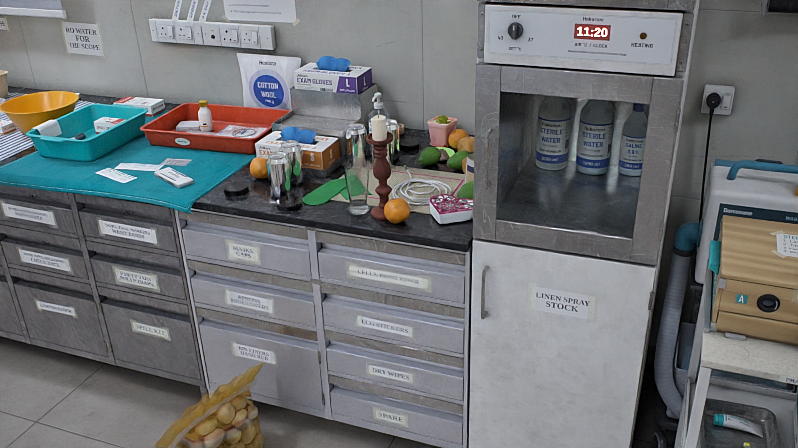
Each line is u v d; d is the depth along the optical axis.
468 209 2.025
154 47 2.971
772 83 2.218
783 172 2.143
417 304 2.092
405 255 2.034
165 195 2.232
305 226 2.089
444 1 2.468
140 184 2.317
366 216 2.081
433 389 2.207
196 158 2.499
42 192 2.449
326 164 2.346
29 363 2.916
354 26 2.622
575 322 1.931
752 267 1.615
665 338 2.258
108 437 2.537
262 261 2.231
